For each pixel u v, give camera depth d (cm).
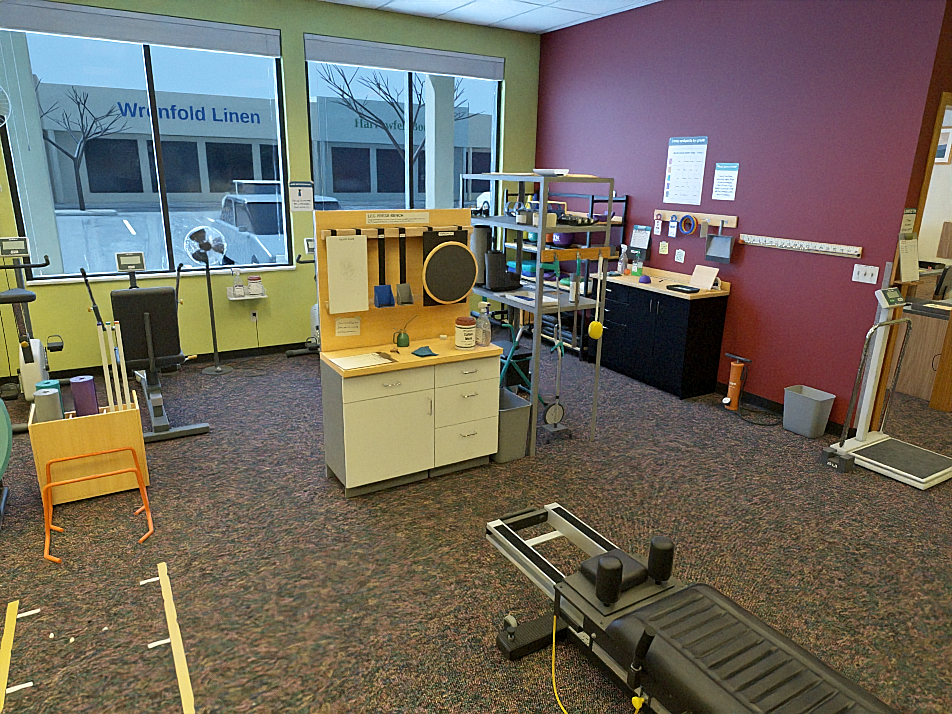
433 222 382.3
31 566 298.4
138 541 319.9
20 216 511.9
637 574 225.1
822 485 392.8
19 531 326.4
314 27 581.5
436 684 235.1
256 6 553.4
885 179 416.9
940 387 521.7
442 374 368.9
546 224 390.2
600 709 225.7
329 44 592.8
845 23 425.9
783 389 500.3
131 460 362.9
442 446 381.9
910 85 397.6
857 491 386.2
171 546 316.3
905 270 415.7
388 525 338.9
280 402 511.4
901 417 507.2
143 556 307.8
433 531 334.2
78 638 254.0
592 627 212.6
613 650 204.4
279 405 505.0
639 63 584.4
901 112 403.8
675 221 565.2
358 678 237.1
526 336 730.8
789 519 353.1
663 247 587.7
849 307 447.7
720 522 348.6
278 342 638.3
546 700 229.0
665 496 375.4
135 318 417.7
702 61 526.0
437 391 370.1
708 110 527.0
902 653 255.3
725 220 524.1
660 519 350.3
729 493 380.5
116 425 354.2
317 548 317.2
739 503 369.2
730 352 538.8
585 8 583.5
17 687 229.7
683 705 178.6
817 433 463.0
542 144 722.6
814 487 390.1
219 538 323.9
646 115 585.1
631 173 610.4
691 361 529.9
